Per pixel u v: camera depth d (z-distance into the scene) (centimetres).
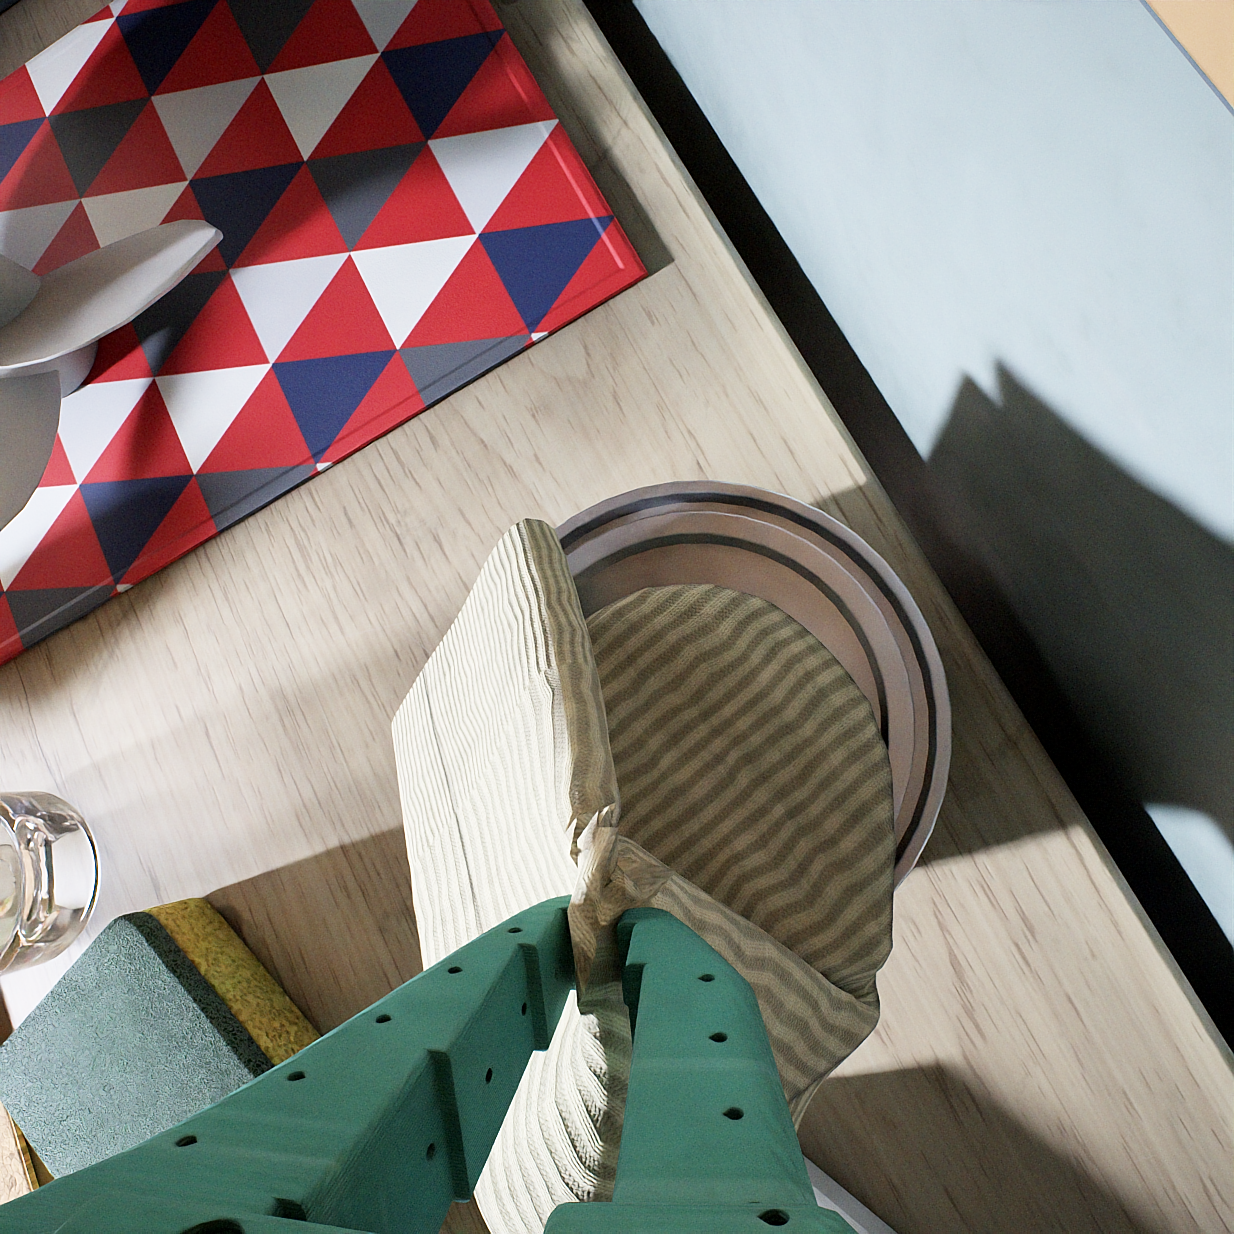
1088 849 21.7
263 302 28.8
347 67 29.4
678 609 17.5
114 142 31.1
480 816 15.9
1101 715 21.5
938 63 13.3
